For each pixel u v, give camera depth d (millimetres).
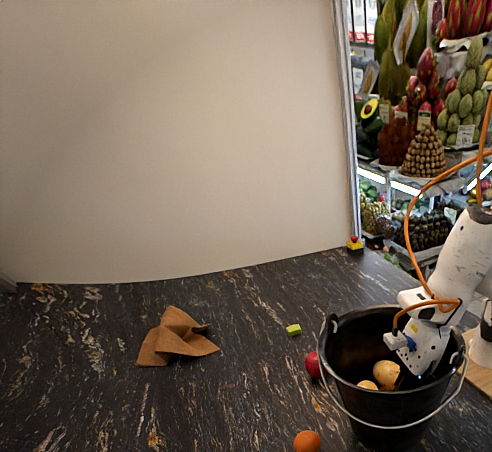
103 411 839
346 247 1706
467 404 861
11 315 1112
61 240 1220
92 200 1197
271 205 1420
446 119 2560
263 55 1230
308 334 1103
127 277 1318
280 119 1303
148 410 839
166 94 1166
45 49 1093
